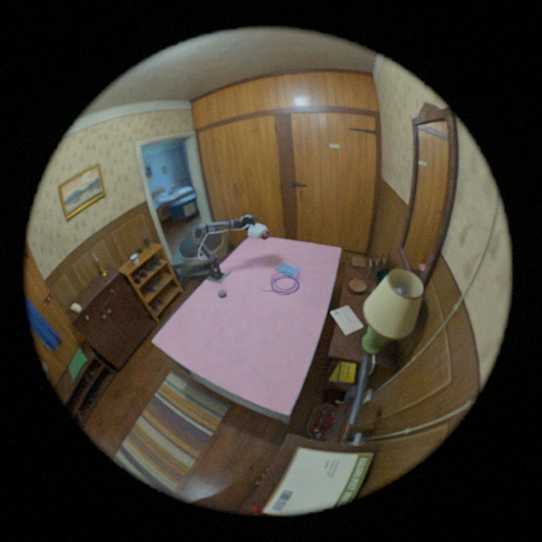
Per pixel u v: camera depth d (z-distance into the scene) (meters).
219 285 1.336
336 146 1.670
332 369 0.910
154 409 1.111
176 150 6.043
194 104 1.792
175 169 6.392
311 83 1.226
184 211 4.535
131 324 1.556
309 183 2.104
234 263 1.540
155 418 1.036
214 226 1.174
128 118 1.075
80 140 0.653
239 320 1.069
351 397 0.447
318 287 1.222
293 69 1.125
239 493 0.528
